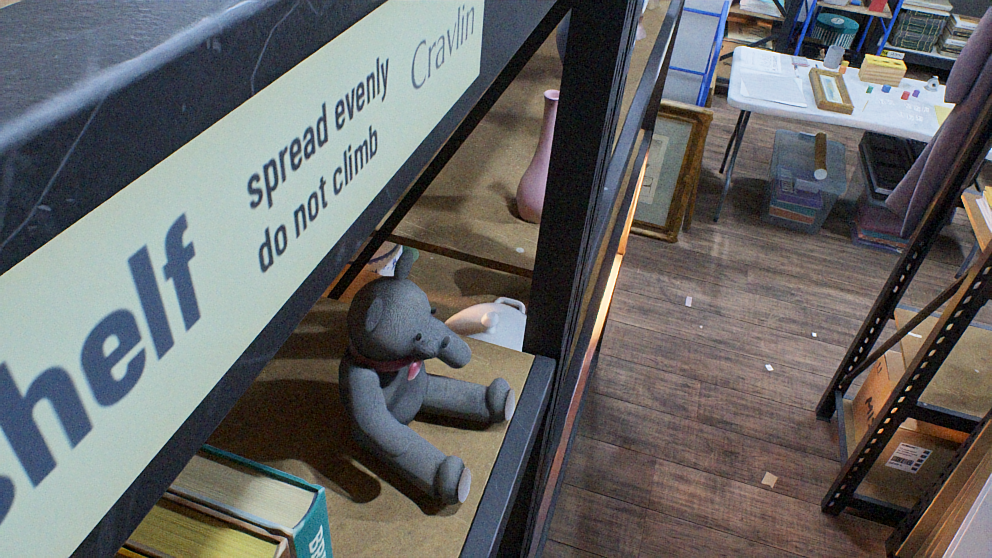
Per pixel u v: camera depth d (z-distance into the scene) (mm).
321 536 312
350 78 117
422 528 582
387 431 558
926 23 5670
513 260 868
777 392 2957
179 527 286
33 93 65
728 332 3217
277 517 294
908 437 2325
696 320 3259
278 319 115
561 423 1317
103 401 79
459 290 1580
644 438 2704
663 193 3598
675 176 3536
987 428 1970
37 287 66
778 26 6478
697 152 3425
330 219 124
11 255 63
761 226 3920
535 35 563
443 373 715
